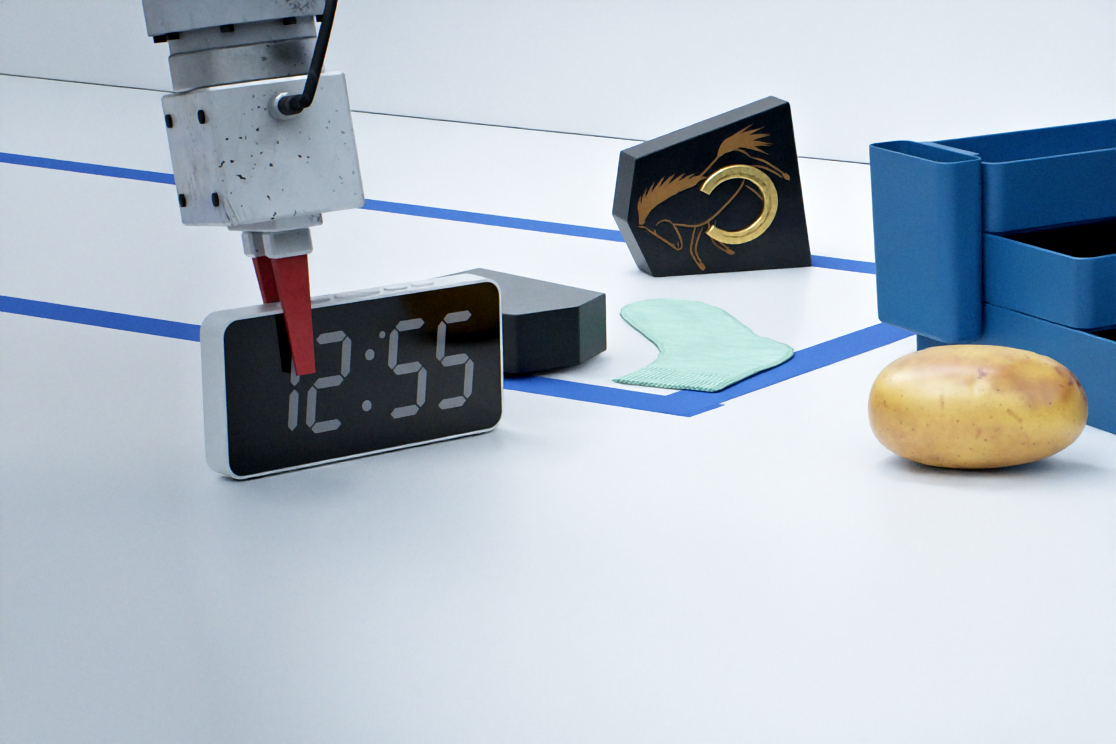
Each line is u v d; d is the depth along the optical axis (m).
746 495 1.389
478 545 1.306
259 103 1.356
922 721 1.098
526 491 1.391
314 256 1.918
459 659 1.159
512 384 1.592
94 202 2.089
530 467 1.432
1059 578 1.271
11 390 1.565
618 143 2.376
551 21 2.407
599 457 1.451
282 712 1.100
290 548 1.299
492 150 2.333
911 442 1.417
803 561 1.290
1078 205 1.596
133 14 2.606
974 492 1.400
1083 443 1.490
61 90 2.601
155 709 1.101
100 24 2.625
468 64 2.453
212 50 1.369
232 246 1.946
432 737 1.076
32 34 2.663
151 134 2.380
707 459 1.450
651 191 1.857
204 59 1.370
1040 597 1.245
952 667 1.157
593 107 2.404
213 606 1.219
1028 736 1.084
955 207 1.557
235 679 1.134
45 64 2.663
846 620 1.212
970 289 1.572
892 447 1.427
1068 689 1.134
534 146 2.355
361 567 1.273
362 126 2.438
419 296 1.450
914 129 2.273
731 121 1.871
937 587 1.256
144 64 2.611
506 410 1.538
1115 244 1.708
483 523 1.339
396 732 1.081
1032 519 1.357
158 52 2.601
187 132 1.395
